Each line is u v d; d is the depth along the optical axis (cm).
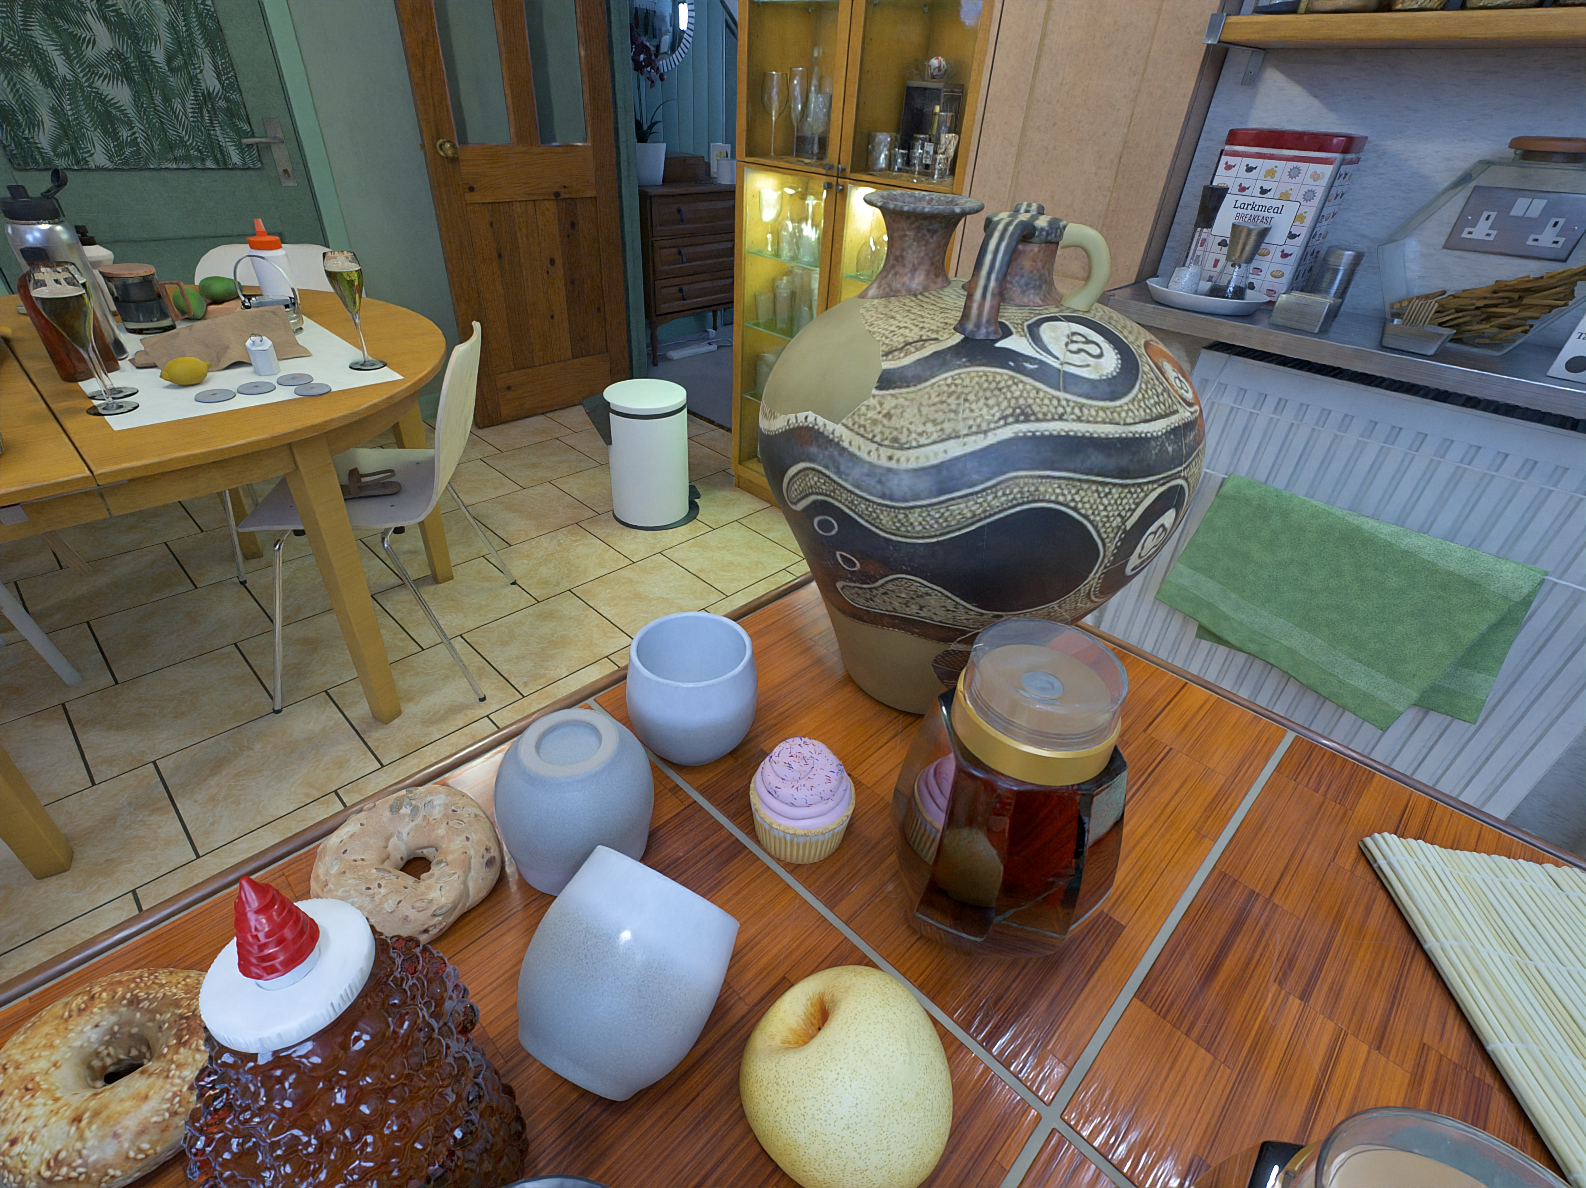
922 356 38.7
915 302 42.5
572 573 231.2
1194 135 139.0
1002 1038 36.8
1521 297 112.1
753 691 47.9
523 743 40.1
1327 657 133.8
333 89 255.7
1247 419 140.1
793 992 33.0
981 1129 33.6
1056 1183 32.2
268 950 20.0
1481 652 121.4
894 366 38.9
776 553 247.3
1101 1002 38.5
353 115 262.2
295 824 152.0
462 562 233.1
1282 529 131.5
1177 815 48.8
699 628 51.3
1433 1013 39.2
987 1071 35.6
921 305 42.0
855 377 39.7
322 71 251.9
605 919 31.3
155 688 181.6
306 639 199.1
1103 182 146.7
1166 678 60.2
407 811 42.7
